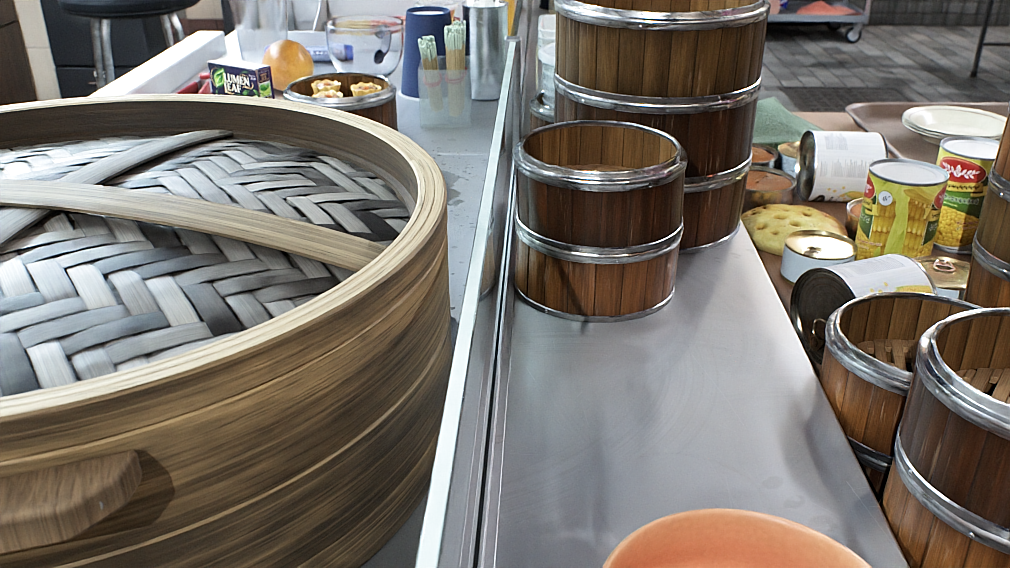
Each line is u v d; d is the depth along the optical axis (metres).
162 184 0.557
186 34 5.758
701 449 0.553
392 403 0.455
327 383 0.406
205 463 0.372
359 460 0.440
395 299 0.437
